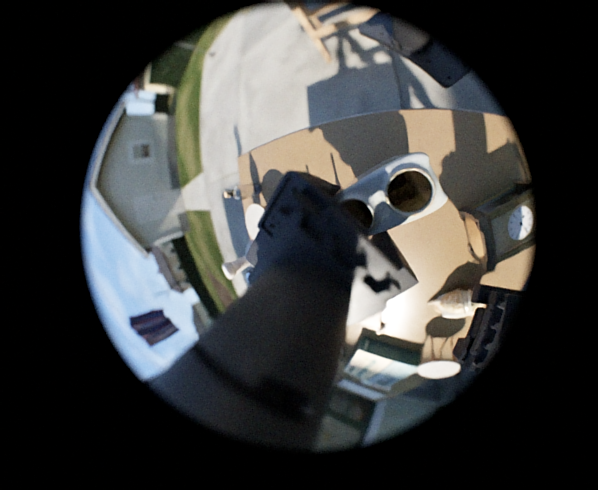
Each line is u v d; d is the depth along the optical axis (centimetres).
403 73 44.5
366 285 5.9
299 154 25.8
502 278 9.8
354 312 6.7
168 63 147.2
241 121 130.0
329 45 55.4
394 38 7.4
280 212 6.2
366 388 42.4
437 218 16.0
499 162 7.7
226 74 119.5
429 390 88.4
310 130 22.8
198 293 808.3
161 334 60.6
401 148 16.1
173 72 191.4
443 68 6.9
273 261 7.5
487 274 11.7
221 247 282.2
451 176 13.1
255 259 11.7
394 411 80.6
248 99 114.0
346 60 56.9
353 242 6.0
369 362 27.1
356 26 38.4
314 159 24.5
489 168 9.0
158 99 370.1
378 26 7.6
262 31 68.4
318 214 6.4
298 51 67.7
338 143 21.1
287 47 69.3
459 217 13.8
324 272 6.0
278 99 96.4
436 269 17.6
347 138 19.9
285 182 7.5
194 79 177.7
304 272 5.7
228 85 124.0
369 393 43.2
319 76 71.5
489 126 7.0
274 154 29.2
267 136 116.6
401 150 16.2
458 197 13.2
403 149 16.0
